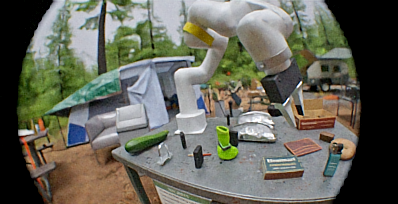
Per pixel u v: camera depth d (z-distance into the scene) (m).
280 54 0.171
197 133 0.522
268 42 0.169
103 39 6.164
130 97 3.117
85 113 2.633
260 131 0.366
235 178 0.237
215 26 0.248
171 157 0.367
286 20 0.156
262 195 0.173
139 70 3.257
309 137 0.296
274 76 0.196
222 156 0.305
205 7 0.260
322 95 3.649
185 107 0.538
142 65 3.305
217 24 0.238
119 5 6.872
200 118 0.543
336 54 2.780
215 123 0.621
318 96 3.455
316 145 0.239
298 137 0.319
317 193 0.121
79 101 2.392
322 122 0.307
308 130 0.337
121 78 3.060
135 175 0.474
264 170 0.213
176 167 0.313
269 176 0.200
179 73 0.516
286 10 10.405
